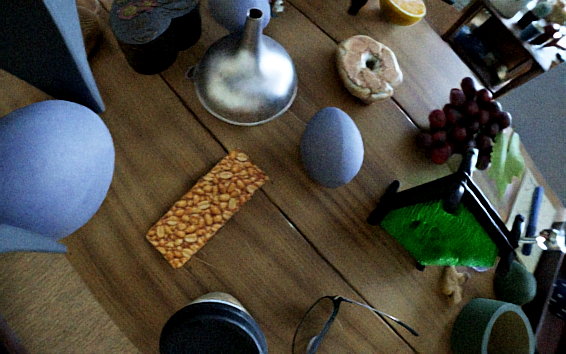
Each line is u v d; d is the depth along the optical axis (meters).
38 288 0.734
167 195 0.249
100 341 0.734
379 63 0.300
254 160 0.272
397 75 0.297
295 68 0.307
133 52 0.235
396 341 0.245
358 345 0.239
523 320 0.222
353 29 0.341
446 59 0.365
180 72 0.283
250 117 0.269
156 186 0.249
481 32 1.227
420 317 0.256
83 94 0.100
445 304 0.264
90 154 0.090
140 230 0.236
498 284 0.272
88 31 0.247
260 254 0.249
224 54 0.249
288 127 0.286
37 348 0.682
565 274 0.295
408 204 0.230
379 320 0.249
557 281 0.282
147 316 0.216
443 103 0.337
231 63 0.244
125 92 0.267
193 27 0.269
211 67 0.253
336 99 0.305
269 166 0.272
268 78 0.254
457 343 0.240
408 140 0.309
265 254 0.250
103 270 0.219
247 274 0.243
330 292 0.250
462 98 0.256
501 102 0.728
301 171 0.277
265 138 0.279
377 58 0.301
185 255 0.224
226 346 0.131
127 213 0.238
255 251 0.249
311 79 0.307
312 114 0.295
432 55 0.360
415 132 0.314
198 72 0.268
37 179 0.072
